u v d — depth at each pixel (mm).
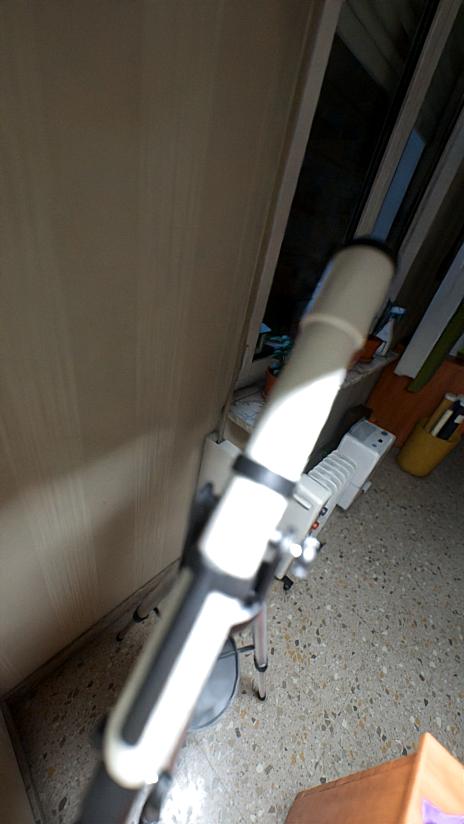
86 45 351
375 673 1191
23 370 482
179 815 834
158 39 394
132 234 496
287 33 512
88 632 1077
